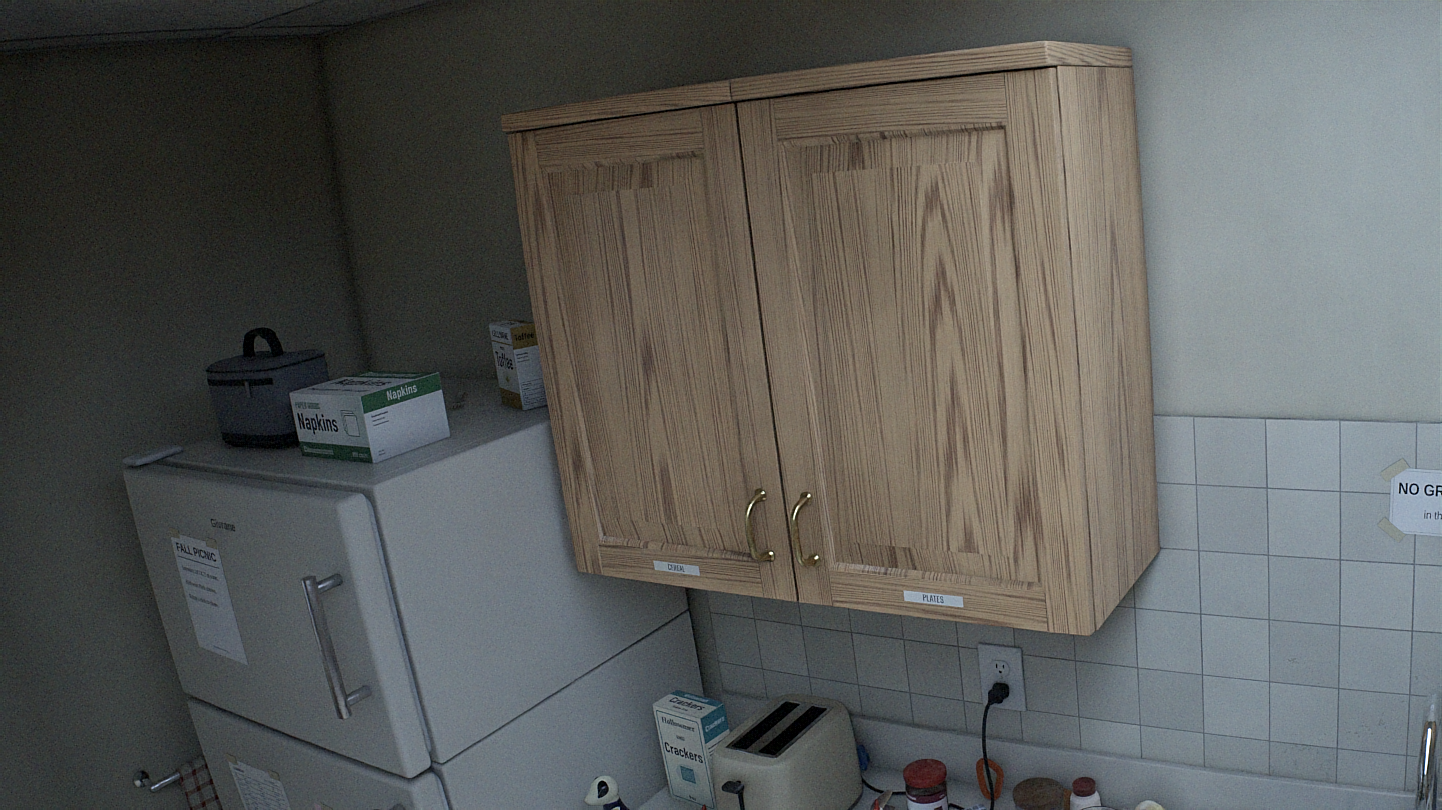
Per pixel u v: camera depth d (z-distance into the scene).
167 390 2.083
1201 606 1.795
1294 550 1.709
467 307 2.349
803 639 2.153
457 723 1.705
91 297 1.928
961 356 1.504
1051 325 1.440
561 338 1.798
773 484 1.684
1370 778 1.740
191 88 2.101
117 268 1.976
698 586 1.797
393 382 1.761
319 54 2.381
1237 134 1.611
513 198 2.221
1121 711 1.900
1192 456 1.744
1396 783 1.723
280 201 2.314
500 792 1.780
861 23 1.815
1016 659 1.956
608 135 1.665
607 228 1.707
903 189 1.483
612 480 1.824
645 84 2.020
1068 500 1.487
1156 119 1.655
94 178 1.921
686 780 2.031
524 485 1.842
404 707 1.614
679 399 1.724
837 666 2.134
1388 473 1.621
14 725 1.751
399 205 2.373
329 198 2.430
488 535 1.772
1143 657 1.859
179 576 1.804
